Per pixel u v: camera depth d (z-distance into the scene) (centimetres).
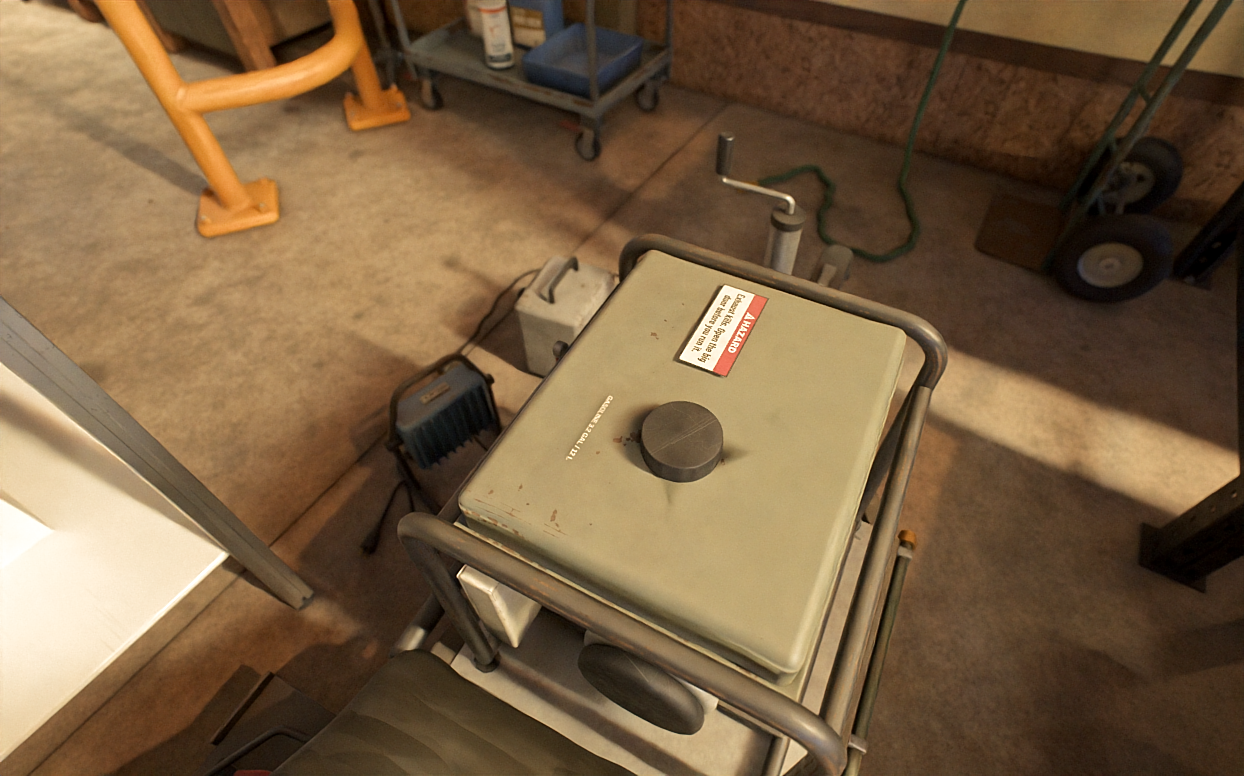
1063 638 117.3
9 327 64.4
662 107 248.1
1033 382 156.9
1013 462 141.9
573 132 236.1
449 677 70.1
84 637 96.0
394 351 165.1
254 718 87.0
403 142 232.6
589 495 55.1
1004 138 209.2
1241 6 162.9
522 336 147.8
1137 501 135.5
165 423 150.6
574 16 246.2
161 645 117.7
